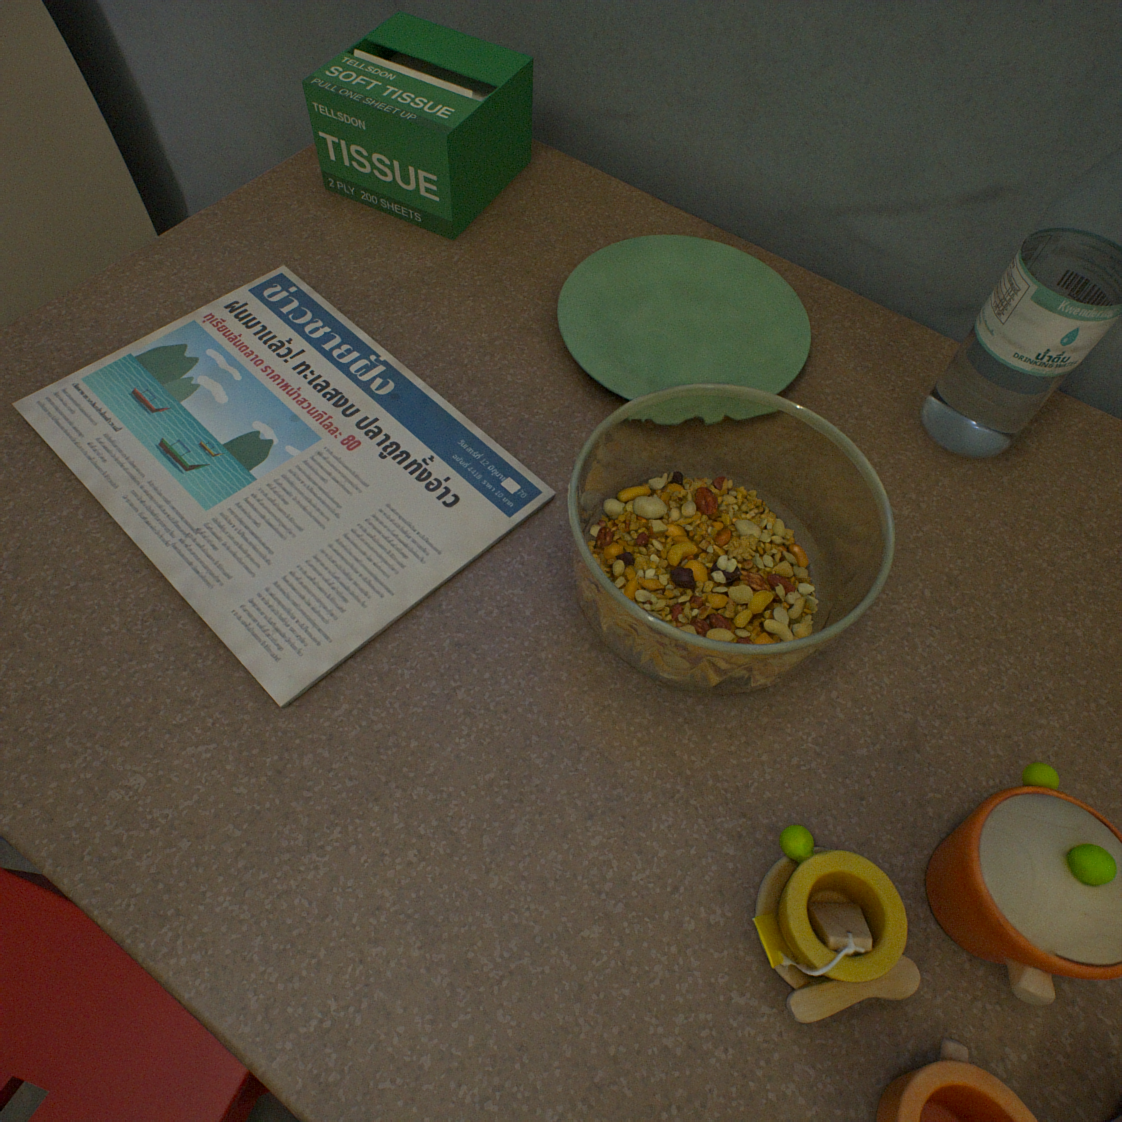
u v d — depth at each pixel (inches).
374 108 22.19
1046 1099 13.95
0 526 18.36
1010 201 21.08
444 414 20.66
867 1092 13.74
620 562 17.85
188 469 19.26
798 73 21.95
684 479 19.74
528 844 15.47
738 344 22.75
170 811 15.36
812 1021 13.68
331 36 31.14
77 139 39.45
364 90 22.60
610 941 14.68
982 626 18.67
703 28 22.62
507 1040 13.77
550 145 28.58
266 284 22.71
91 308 22.11
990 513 20.43
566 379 21.91
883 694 17.61
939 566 19.47
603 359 21.77
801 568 18.42
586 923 14.81
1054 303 17.06
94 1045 22.94
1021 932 12.69
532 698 17.01
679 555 17.90
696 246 24.20
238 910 14.55
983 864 13.17
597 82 25.74
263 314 22.11
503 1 25.72
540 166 26.87
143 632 17.23
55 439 19.44
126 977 23.76
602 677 17.37
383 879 14.98
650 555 18.27
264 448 19.75
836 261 25.18
